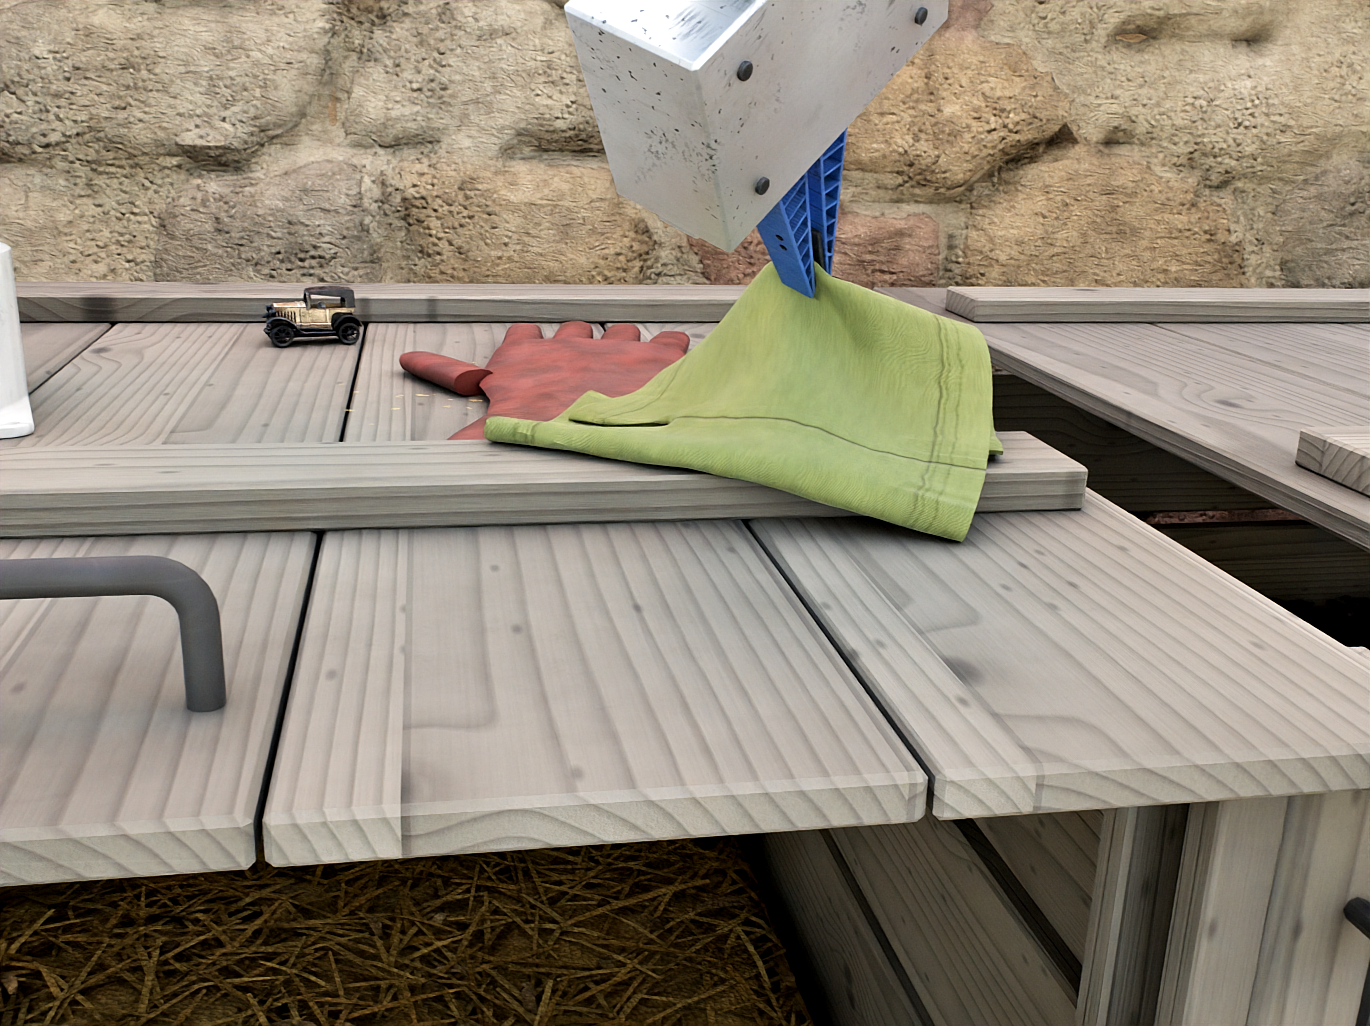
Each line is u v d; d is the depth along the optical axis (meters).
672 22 0.402
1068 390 0.793
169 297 0.869
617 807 0.314
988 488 0.528
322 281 1.141
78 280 1.111
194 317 0.876
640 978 0.936
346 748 0.330
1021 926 0.634
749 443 0.508
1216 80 1.246
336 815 0.302
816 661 0.389
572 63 1.131
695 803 0.317
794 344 0.566
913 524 0.493
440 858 1.116
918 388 0.559
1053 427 1.170
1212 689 0.379
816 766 0.328
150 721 0.340
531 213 1.162
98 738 0.331
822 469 0.497
